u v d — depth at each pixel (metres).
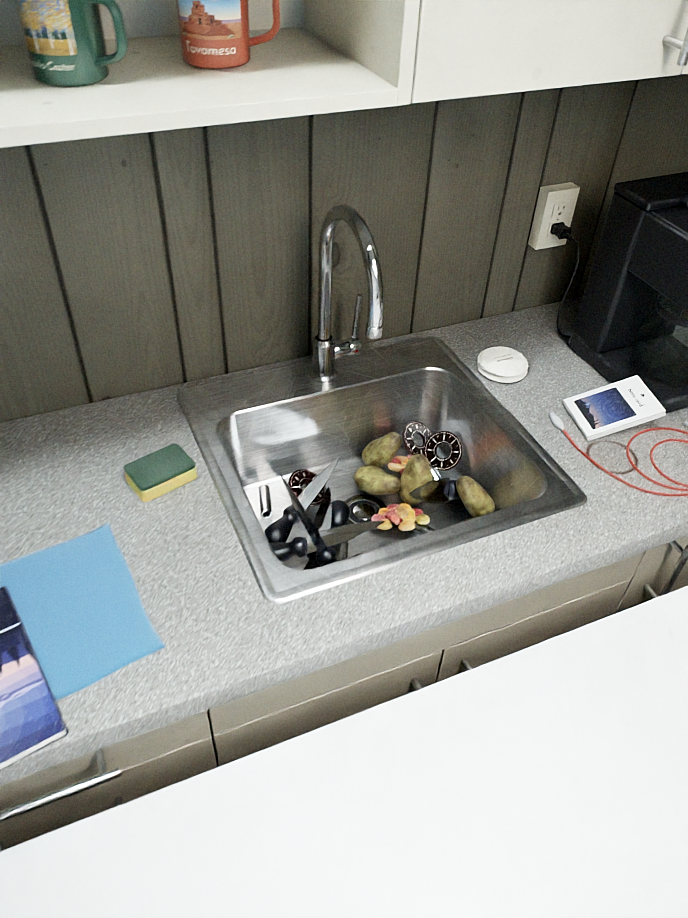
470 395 1.350
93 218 1.096
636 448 1.256
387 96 0.822
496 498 1.338
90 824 0.869
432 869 0.847
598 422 1.269
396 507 1.333
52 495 1.125
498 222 1.414
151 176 1.091
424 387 1.429
